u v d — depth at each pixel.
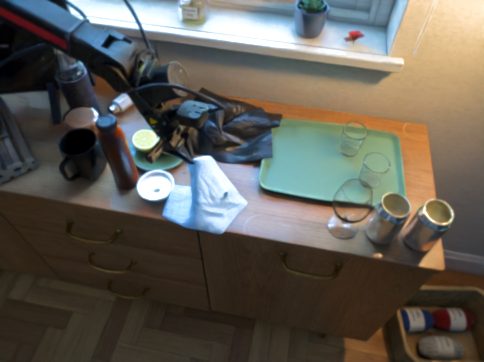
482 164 1.154
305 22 0.926
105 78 0.662
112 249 1.048
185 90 0.637
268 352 1.428
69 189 0.890
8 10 0.605
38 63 0.953
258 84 1.079
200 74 1.091
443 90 0.981
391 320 1.435
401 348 1.328
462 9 0.818
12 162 0.884
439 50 0.899
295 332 1.474
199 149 0.958
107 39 0.665
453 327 1.432
